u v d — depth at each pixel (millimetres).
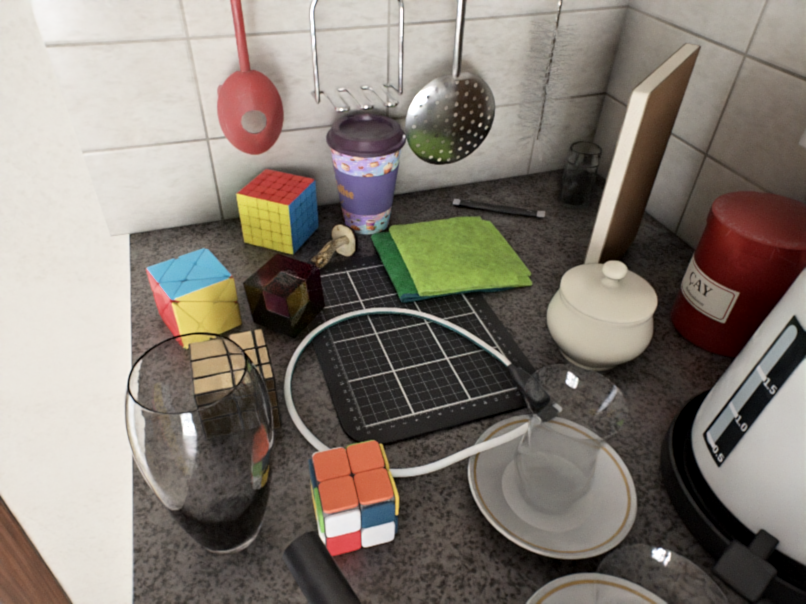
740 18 576
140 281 612
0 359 729
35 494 882
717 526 399
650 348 555
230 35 587
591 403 502
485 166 780
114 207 652
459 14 583
